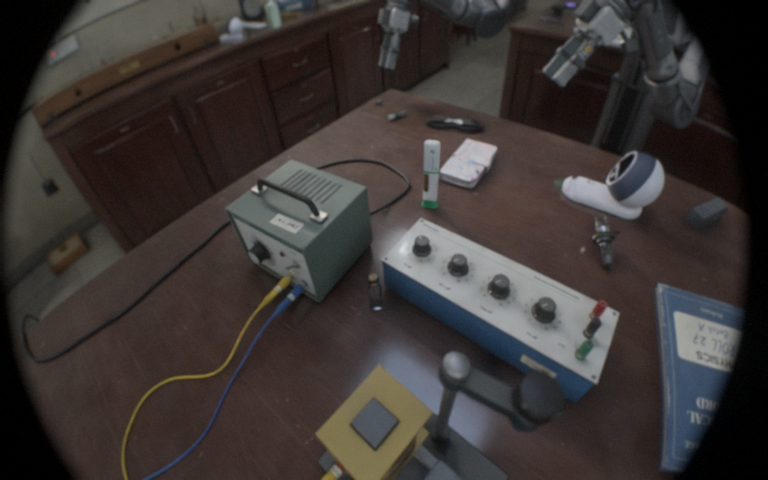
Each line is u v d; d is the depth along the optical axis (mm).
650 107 672
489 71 3507
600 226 526
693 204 597
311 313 502
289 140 2356
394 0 833
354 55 2492
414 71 3162
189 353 469
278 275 544
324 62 2306
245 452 373
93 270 1885
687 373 368
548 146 769
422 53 3141
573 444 348
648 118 965
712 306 426
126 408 414
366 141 846
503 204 638
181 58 1711
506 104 1849
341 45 2356
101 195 1540
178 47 1785
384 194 689
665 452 312
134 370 453
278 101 2153
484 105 2927
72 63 1702
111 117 1450
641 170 520
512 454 350
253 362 454
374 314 492
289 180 533
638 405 366
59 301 1729
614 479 316
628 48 524
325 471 343
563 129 1699
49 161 1818
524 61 1634
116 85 1542
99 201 1552
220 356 463
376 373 314
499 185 679
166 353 471
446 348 447
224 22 1953
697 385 354
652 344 416
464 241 487
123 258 621
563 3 1969
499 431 369
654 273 496
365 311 497
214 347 474
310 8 2310
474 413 386
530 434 362
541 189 661
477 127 830
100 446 376
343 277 545
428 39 3120
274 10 1888
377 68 2750
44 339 496
